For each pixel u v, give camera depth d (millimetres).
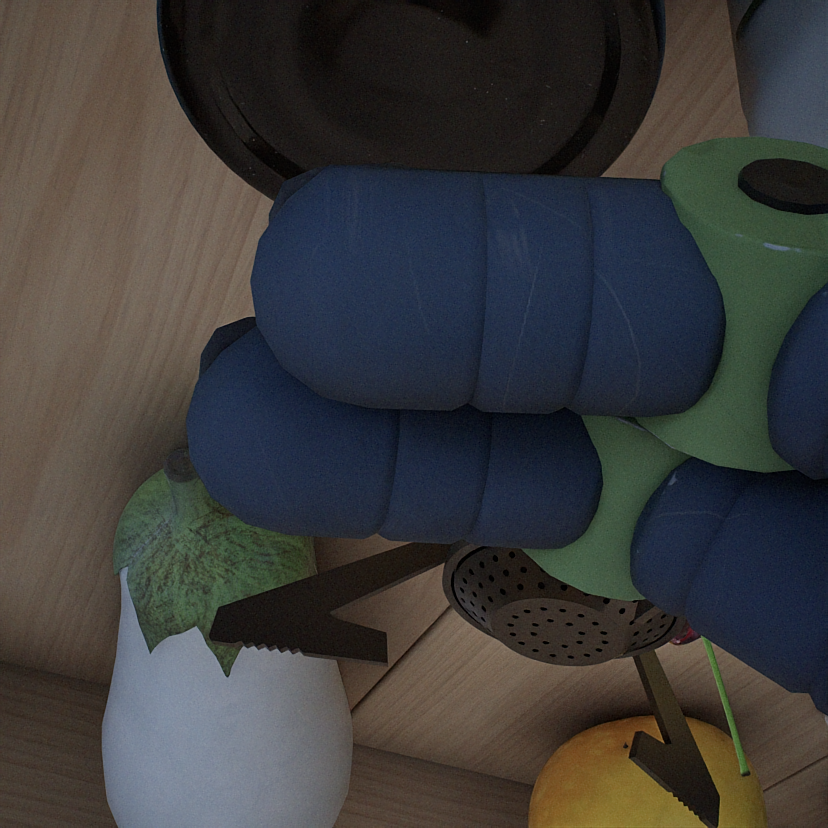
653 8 128
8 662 448
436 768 491
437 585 383
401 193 67
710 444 72
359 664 427
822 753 458
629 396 70
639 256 67
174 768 343
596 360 68
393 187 67
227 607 238
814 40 140
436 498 80
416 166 148
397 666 428
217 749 338
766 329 67
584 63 135
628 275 66
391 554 241
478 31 133
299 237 67
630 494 82
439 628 404
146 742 344
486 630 246
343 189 67
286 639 232
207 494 296
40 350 307
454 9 131
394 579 237
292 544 313
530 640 231
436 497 80
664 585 82
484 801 492
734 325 68
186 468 288
